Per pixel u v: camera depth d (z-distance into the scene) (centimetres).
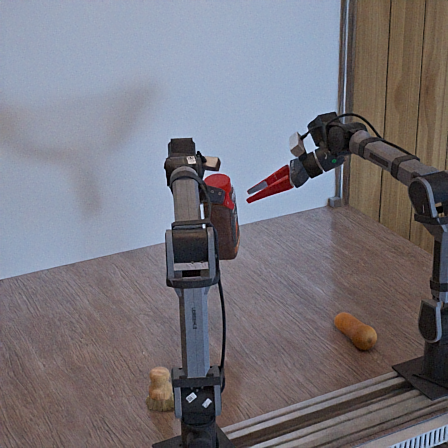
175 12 231.1
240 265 241.2
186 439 156.6
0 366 197.3
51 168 231.3
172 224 150.8
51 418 179.2
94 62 226.0
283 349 201.6
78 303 223.4
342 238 255.9
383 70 282.5
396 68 284.6
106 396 186.0
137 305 221.9
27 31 215.1
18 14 212.6
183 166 169.1
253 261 243.3
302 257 245.0
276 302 221.8
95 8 220.8
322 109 264.2
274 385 188.5
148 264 242.9
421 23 282.8
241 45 243.7
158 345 204.3
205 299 147.4
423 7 280.8
